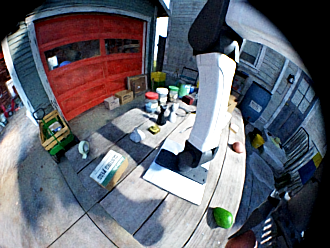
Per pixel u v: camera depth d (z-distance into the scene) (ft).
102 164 1.007
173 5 2.676
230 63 0.312
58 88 4.047
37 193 2.816
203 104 0.547
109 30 3.501
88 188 0.991
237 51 0.257
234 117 2.226
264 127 5.134
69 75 4.087
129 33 4.503
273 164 3.978
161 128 1.633
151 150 1.354
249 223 0.231
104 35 3.600
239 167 1.221
